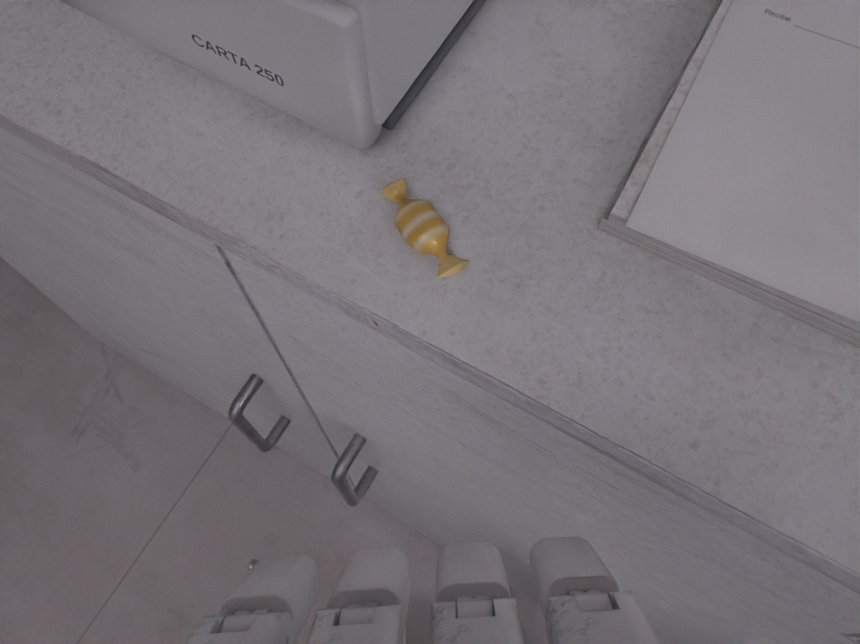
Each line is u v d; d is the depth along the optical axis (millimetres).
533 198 307
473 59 335
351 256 297
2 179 438
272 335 411
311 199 307
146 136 320
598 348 281
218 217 304
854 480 262
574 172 312
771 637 389
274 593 137
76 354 1030
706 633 471
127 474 966
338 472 521
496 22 343
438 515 666
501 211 304
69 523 942
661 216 284
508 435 331
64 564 923
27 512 948
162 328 596
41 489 959
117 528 940
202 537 935
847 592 270
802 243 279
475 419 337
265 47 279
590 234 300
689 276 293
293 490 957
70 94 328
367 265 295
